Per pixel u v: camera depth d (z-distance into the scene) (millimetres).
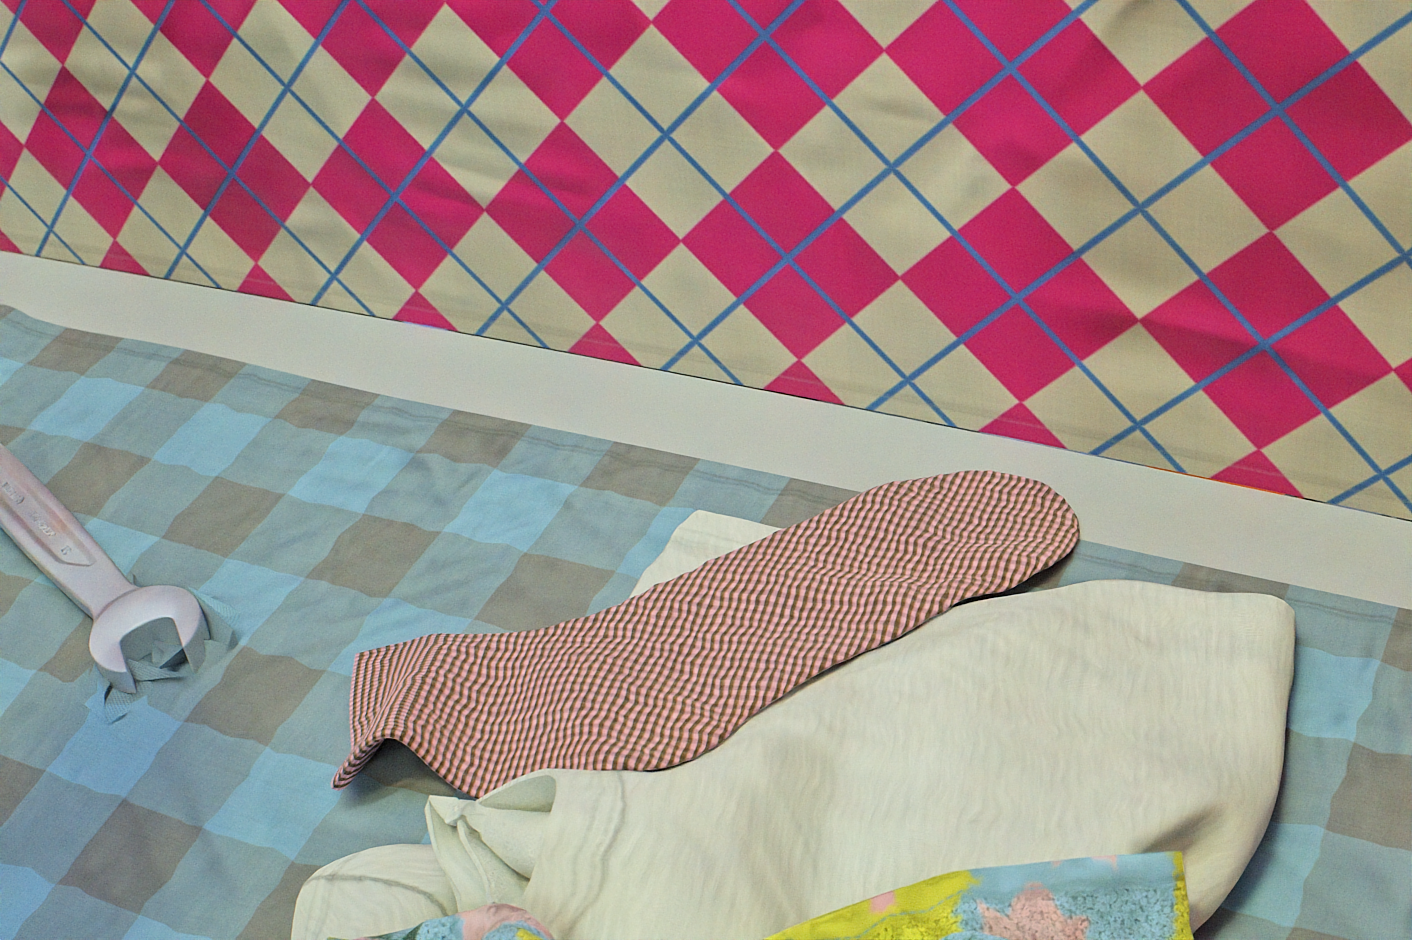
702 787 540
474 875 555
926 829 566
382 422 768
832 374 777
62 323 819
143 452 749
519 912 503
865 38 669
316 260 812
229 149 781
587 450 758
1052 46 653
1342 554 732
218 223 813
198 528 716
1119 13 638
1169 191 680
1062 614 665
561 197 752
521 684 654
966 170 696
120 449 750
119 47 758
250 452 751
